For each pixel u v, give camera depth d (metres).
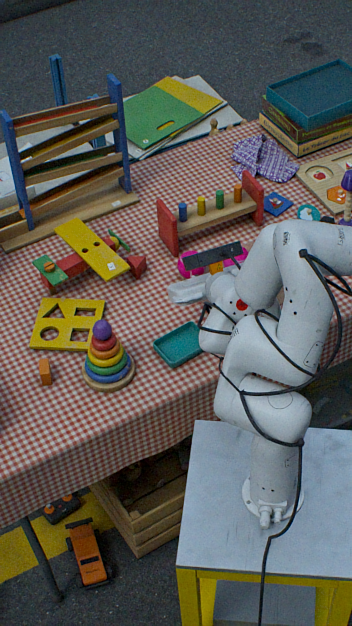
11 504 1.852
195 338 1.995
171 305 2.063
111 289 2.097
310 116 2.273
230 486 1.803
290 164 2.362
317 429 1.885
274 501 1.720
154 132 3.563
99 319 2.017
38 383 1.929
